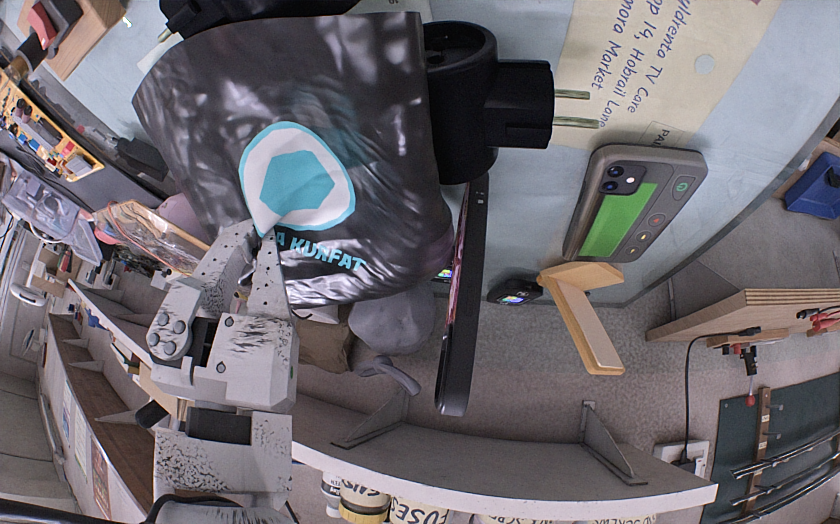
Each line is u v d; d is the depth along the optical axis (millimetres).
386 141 83
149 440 520
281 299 125
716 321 234
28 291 410
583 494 180
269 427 100
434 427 442
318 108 90
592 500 165
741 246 395
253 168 119
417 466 251
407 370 495
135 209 150
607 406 382
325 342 494
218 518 55
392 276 163
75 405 752
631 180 145
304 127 111
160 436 64
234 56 76
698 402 327
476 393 450
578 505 165
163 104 105
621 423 363
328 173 132
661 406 351
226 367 94
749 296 174
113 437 410
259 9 55
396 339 381
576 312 280
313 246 161
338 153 113
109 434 409
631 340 413
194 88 91
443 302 530
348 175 124
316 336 501
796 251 328
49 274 1032
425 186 98
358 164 107
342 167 122
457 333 136
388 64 62
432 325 425
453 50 93
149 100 106
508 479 230
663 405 350
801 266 311
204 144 120
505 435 409
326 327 503
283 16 59
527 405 421
